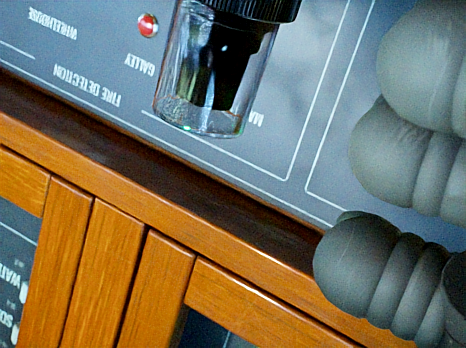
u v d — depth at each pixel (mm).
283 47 418
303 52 413
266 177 443
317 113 417
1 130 474
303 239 428
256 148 442
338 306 99
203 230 416
